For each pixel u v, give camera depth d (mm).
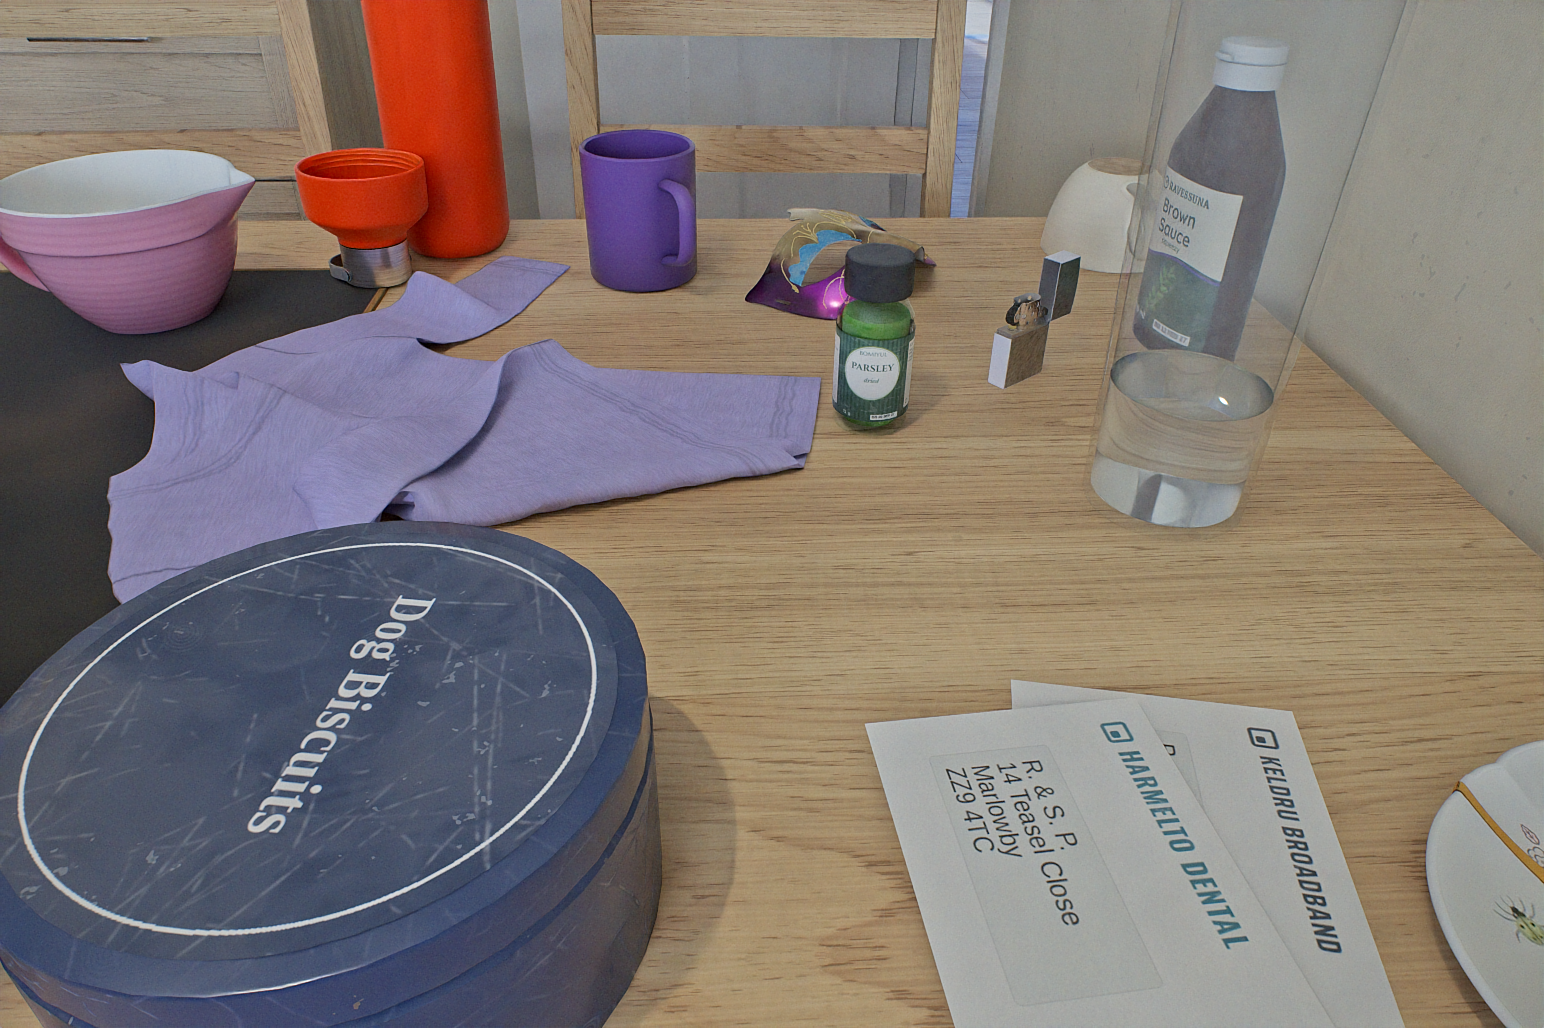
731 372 662
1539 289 561
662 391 634
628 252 746
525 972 263
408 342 655
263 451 552
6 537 499
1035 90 1416
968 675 435
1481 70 600
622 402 617
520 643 317
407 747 282
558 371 649
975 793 378
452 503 510
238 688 300
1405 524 532
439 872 249
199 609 328
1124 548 511
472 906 242
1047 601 476
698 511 532
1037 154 1413
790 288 742
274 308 726
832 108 2427
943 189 1162
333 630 321
